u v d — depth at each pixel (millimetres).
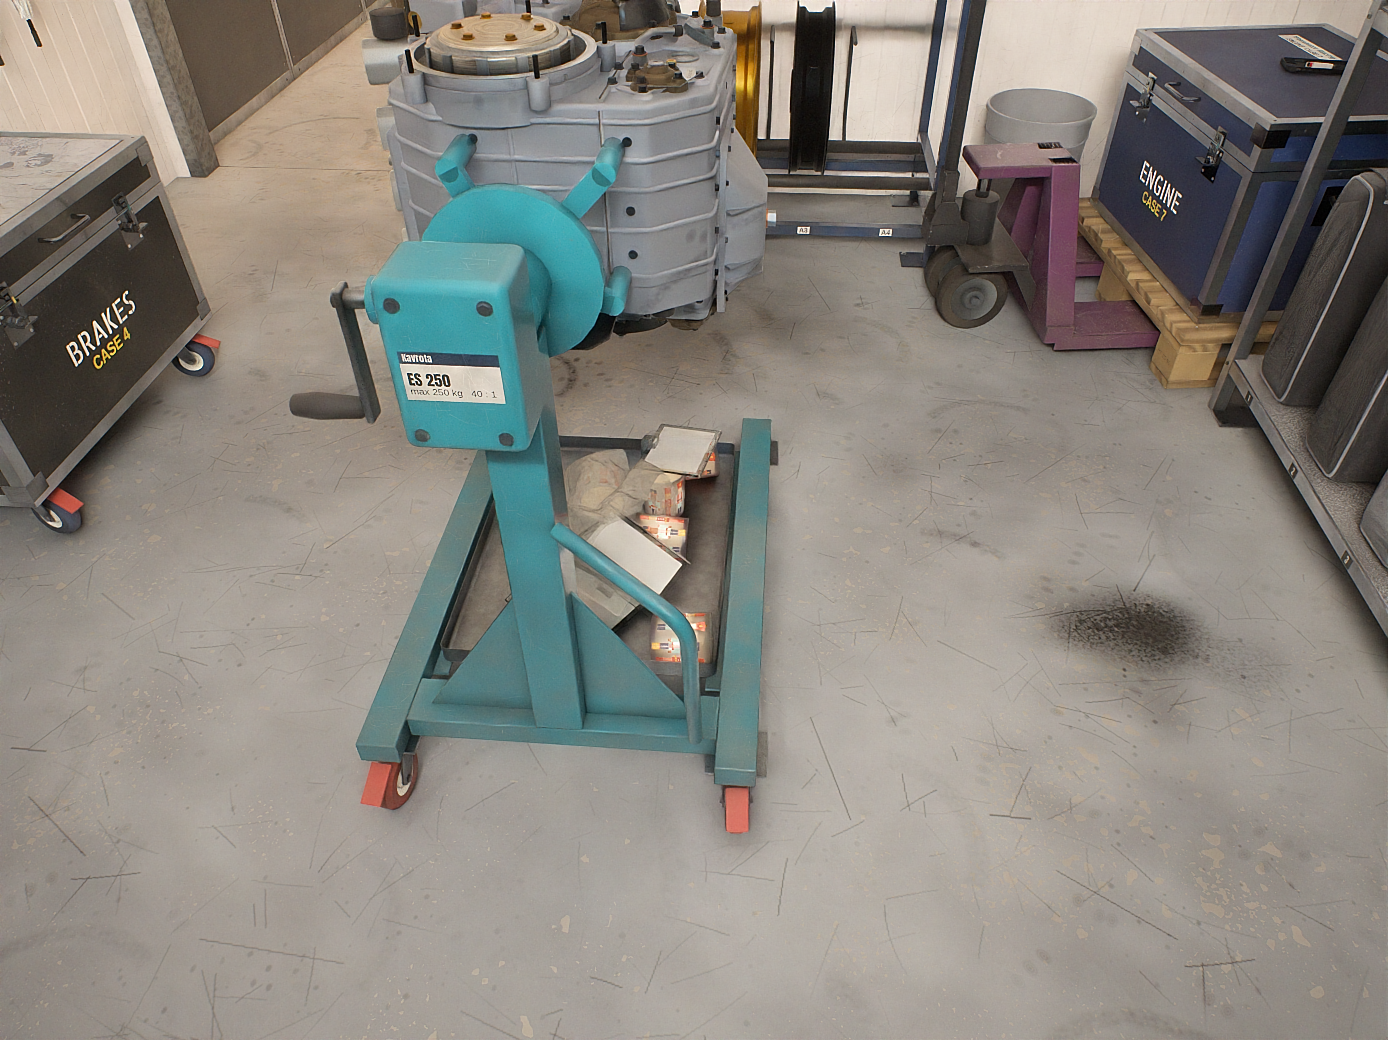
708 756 1442
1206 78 2240
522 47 1012
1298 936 1363
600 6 1142
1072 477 2131
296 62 4243
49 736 1638
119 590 1896
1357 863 1444
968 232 2479
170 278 2269
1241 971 1327
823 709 1664
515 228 1009
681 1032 1274
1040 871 1438
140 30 3124
